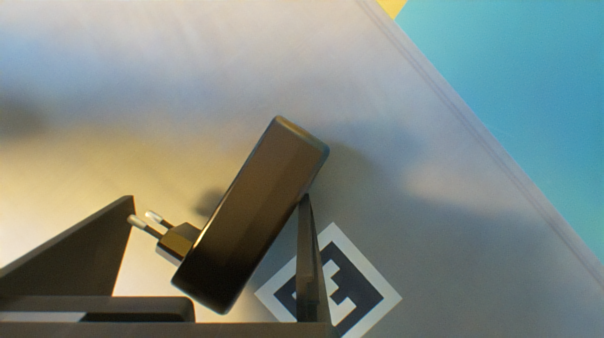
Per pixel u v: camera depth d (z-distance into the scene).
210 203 0.192
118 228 0.146
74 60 0.188
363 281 0.196
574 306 0.202
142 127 0.190
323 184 0.195
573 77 0.125
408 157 0.196
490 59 0.154
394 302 0.197
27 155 0.188
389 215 0.197
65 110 0.188
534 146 0.174
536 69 0.137
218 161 0.192
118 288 0.191
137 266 0.191
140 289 0.191
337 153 0.195
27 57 0.187
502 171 0.199
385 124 0.196
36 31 0.187
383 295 0.197
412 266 0.198
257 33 0.192
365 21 0.194
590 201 0.169
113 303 0.086
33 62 0.187
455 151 0.198
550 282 0.201
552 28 0.118
